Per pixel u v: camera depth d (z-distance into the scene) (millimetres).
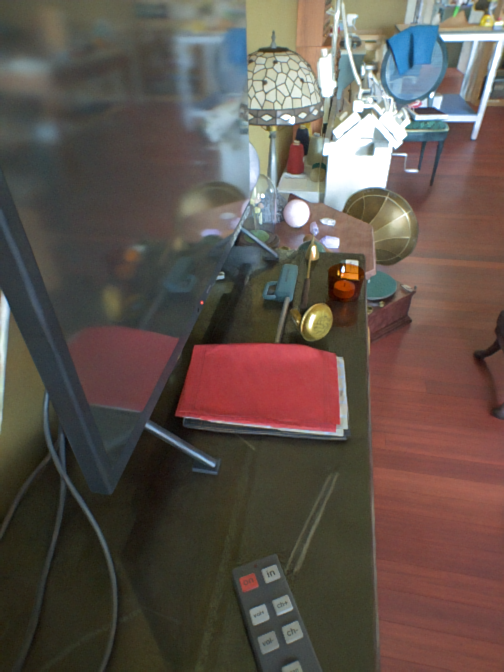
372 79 2750
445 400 1676
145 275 449
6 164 248
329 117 2503
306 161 2857
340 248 1299
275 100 1159
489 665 1027
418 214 3048
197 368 652
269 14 1956
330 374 636
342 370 649
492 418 1603
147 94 413
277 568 413
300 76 1170
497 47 3961
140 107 402
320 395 604
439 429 1567
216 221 702
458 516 1310
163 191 474
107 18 335
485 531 1273
